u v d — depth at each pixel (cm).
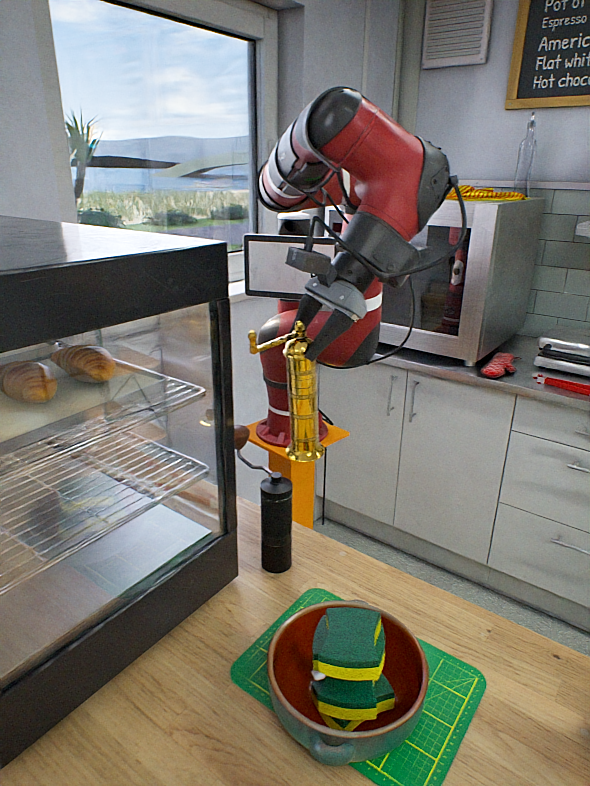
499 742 66.6
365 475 231.9
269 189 101.3
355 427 227.5
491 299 183.5
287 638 73.3
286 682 71.1
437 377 198.4
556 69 197.6
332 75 195.3
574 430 175.0
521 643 80.7
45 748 65.1
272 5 176.2
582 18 188.9
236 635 81.3
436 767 63.5
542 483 186.5
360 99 67.1
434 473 211.1
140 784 61.5
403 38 226.9
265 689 72.7
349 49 199.8
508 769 63.6
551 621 203.3
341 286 72.1
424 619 84.7
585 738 67.2
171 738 66.5
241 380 193.4
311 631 76.4
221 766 63.5
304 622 75.3
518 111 209.9
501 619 84.9
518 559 200.4
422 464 213.2
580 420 173.0
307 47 181.2
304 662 74.6
